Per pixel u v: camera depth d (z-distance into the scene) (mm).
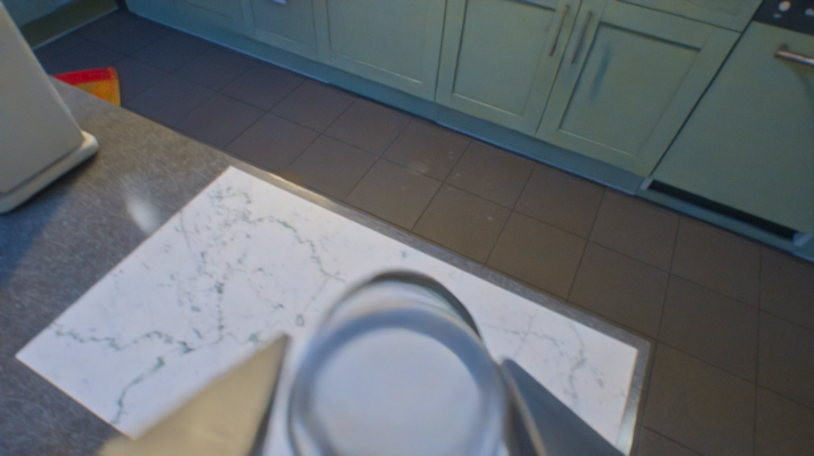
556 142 1808
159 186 563
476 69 1763
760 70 1321
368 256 510
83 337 436
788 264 1688
